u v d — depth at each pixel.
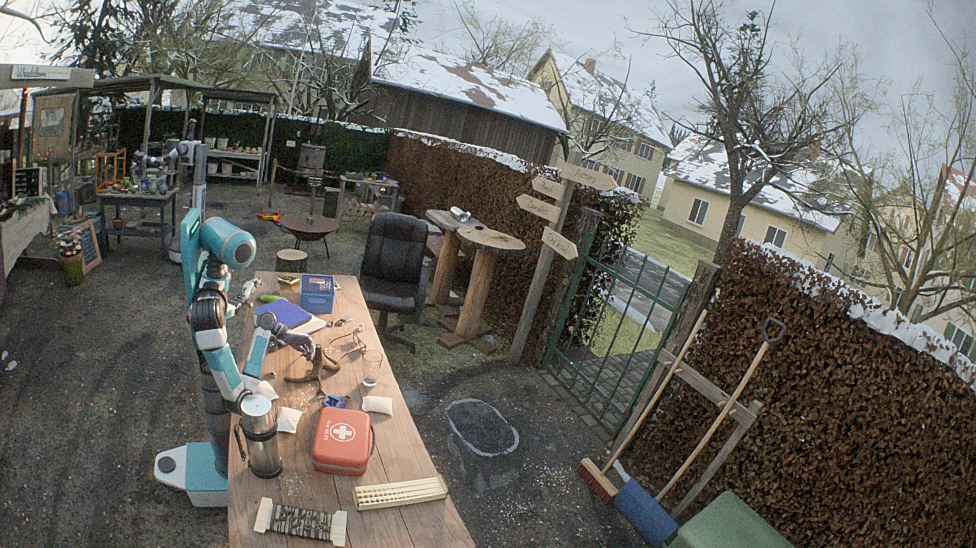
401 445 1.238
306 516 0.831
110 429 1.295
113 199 2.712
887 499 0.839
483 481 2.011
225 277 1.090
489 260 3.282
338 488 0.980
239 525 0.723
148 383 1.762
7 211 1.360
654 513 1.684
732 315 1.924
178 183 5.721
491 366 3.259
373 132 8.705
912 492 0.772
